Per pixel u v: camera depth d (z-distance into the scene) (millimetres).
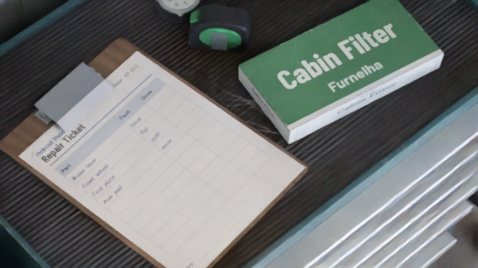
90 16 1689
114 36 1675
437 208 1909
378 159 1591
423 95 1635
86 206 1553
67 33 1676
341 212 1591
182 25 1683
